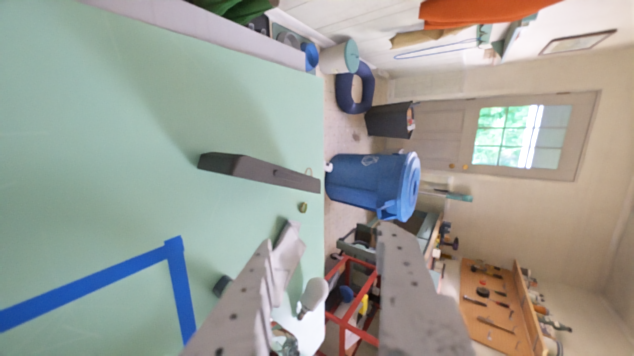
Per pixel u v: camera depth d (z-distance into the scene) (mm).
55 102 148
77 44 153
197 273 247
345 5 1203
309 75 366
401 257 84
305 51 1510
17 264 144
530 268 2650
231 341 57
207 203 246
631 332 1884
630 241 2052
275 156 325
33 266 149
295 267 400
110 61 168
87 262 171
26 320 150
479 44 1723
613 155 2121
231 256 282
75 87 155
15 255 142
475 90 2624
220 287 260
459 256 3055
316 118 398
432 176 3072
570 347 1798
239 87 261
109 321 187
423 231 2549
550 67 2245
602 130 2130
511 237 2698
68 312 166
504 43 1677
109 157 174
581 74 2138
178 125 212
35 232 148
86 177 165
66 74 151
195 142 227
